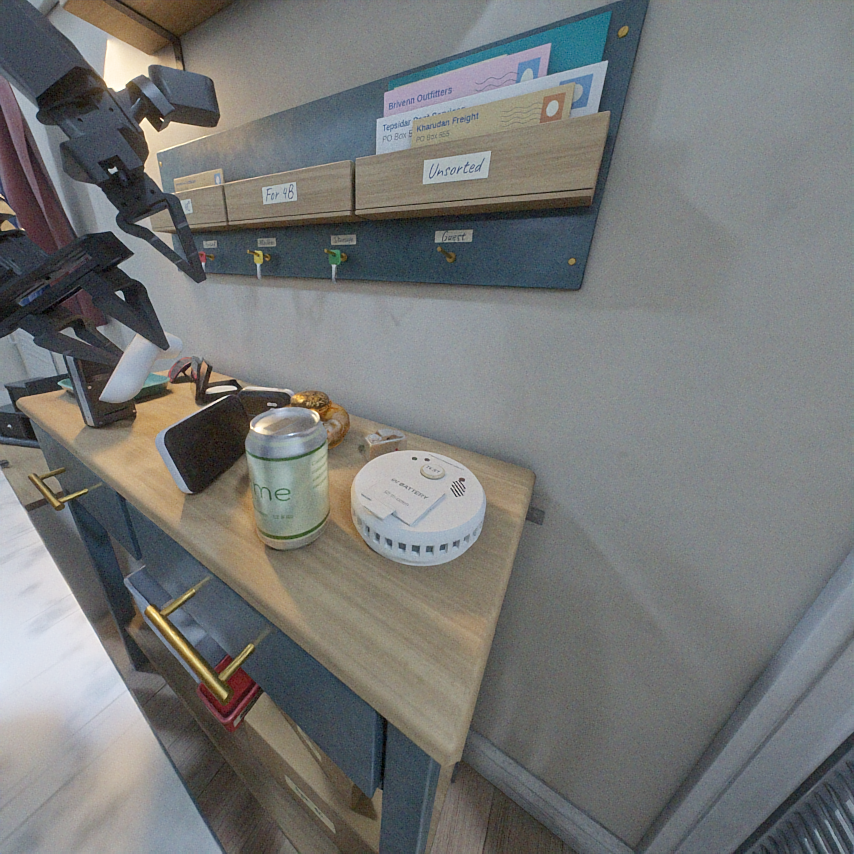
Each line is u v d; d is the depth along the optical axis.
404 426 0.525
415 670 0.192
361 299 0.500
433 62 0.348
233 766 0.541
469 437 0.467
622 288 0.326
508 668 0.553
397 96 0.362
